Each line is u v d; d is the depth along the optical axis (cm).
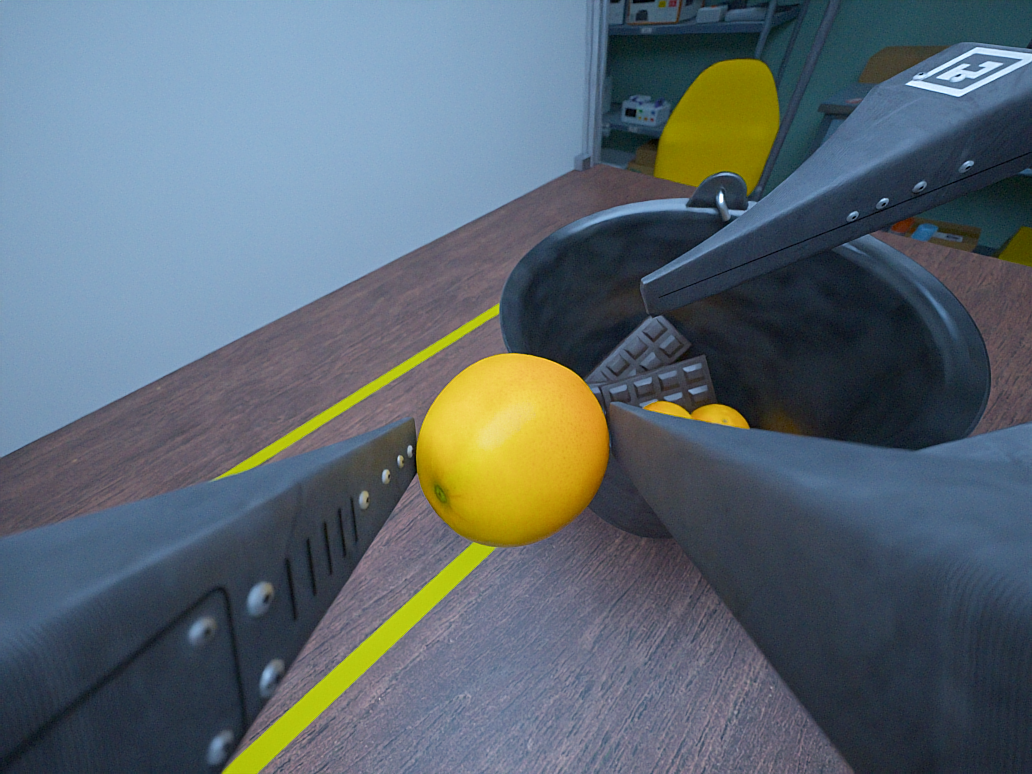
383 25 63.0
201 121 55.1
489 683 33.6
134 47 47.8
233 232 64.7
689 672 32.3
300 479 5.9
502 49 78.2
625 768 29.1
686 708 30.9
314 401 60.2
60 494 54.2
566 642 34.8
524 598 37.7
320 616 6.0
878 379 25.7
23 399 58.8
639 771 28.9
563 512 10.0
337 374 63.8
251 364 68.6
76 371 61.1
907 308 24.8
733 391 42.4
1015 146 10.4
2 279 50.9
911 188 11.0
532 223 91.3
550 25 82.2
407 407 56.7
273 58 56.5
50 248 52.2
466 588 39.0
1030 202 153.2
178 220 59.3
